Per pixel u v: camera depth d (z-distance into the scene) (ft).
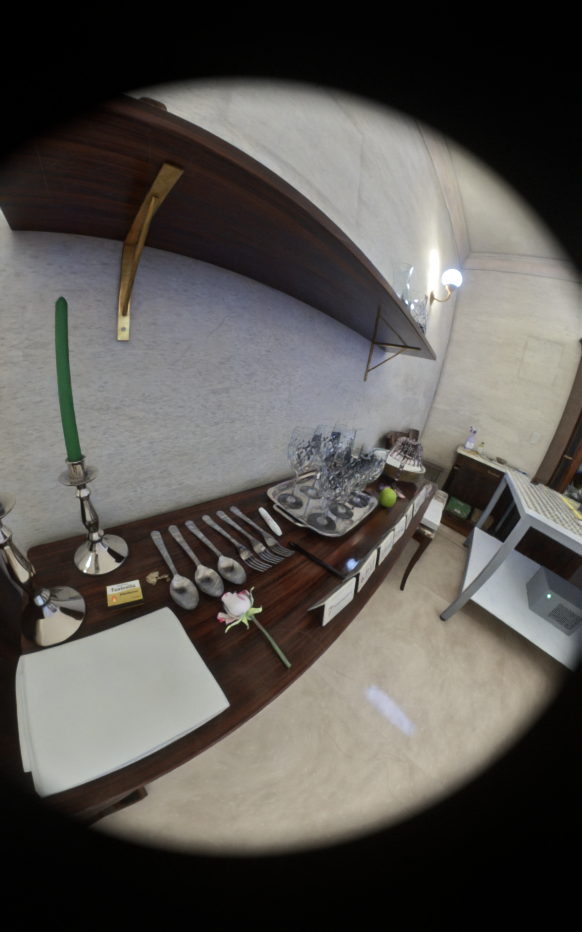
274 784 1.220
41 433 0.994
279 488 2.122
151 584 1.076
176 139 0.267
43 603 0.682
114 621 0.845
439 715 1.627
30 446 0.977
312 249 0.806
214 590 1.088
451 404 6.331
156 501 1.654
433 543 5.304
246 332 1.491
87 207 0.493
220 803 1.022
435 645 2.658
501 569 3.279
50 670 0.502
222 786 1.189
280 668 0.755
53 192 0.366
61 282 0.744
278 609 1.032
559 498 2.555
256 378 1.727
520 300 3.467
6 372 0.768
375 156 1.174
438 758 1.124
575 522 1.616
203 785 1.181
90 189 0.403
